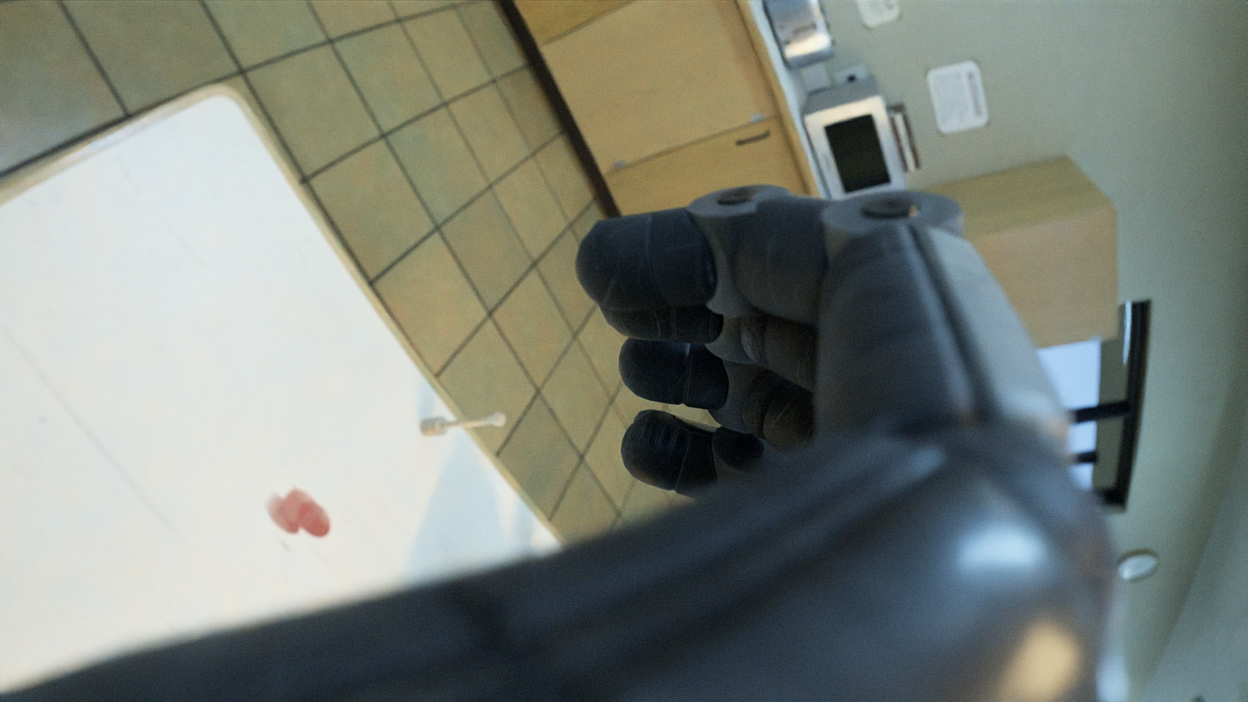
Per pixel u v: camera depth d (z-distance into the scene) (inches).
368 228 55.57
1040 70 74.59
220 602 14.23
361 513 19.31
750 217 2.42
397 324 57.37
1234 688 94.64
